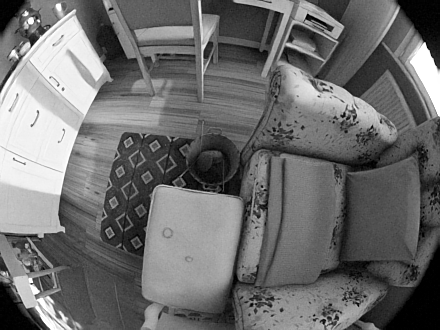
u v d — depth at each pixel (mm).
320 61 892
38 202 492
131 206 804
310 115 321
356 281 212
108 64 1222
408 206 130
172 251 395
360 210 312
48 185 600
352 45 567
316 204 375
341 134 339
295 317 178
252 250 372
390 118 420
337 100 277
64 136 729
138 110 1009
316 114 312
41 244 619
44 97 468
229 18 1001
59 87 568
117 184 840
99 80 952
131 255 714
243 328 183
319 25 575
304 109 308
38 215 473
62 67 527
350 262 341
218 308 327
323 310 165
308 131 364
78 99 792
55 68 473
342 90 284
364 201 306
